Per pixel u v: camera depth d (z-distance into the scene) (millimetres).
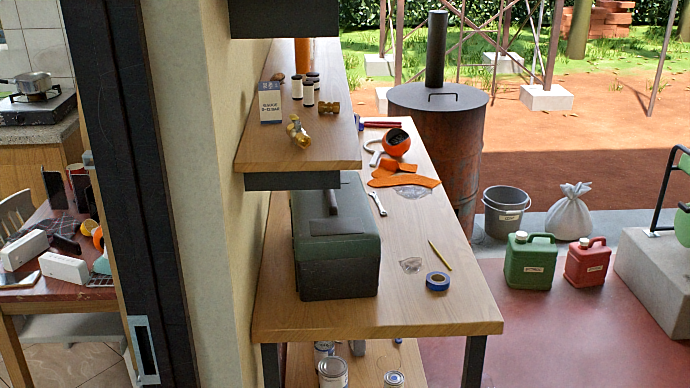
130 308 1096
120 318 2134
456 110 2844
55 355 2583
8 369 1903
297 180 1310
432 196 1959
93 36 858
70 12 853
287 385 2162
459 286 1496
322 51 2035
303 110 1449
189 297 1127
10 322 1855
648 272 2806
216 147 993
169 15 890
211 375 1219
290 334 1356
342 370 2071
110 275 1784
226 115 1104
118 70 894
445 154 2952
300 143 1203
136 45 878
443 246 1672
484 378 2440
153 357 1150
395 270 1564
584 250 2946
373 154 2293
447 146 2934
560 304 2887
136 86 907
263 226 1739
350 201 1535
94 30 854
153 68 925
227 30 1142
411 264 1589
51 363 2537
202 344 1180
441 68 3073
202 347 1184
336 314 1397
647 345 2611
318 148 1221
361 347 2276
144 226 1010
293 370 2232
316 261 1383
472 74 6832
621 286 3018
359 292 1443
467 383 1477
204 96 949
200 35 905
